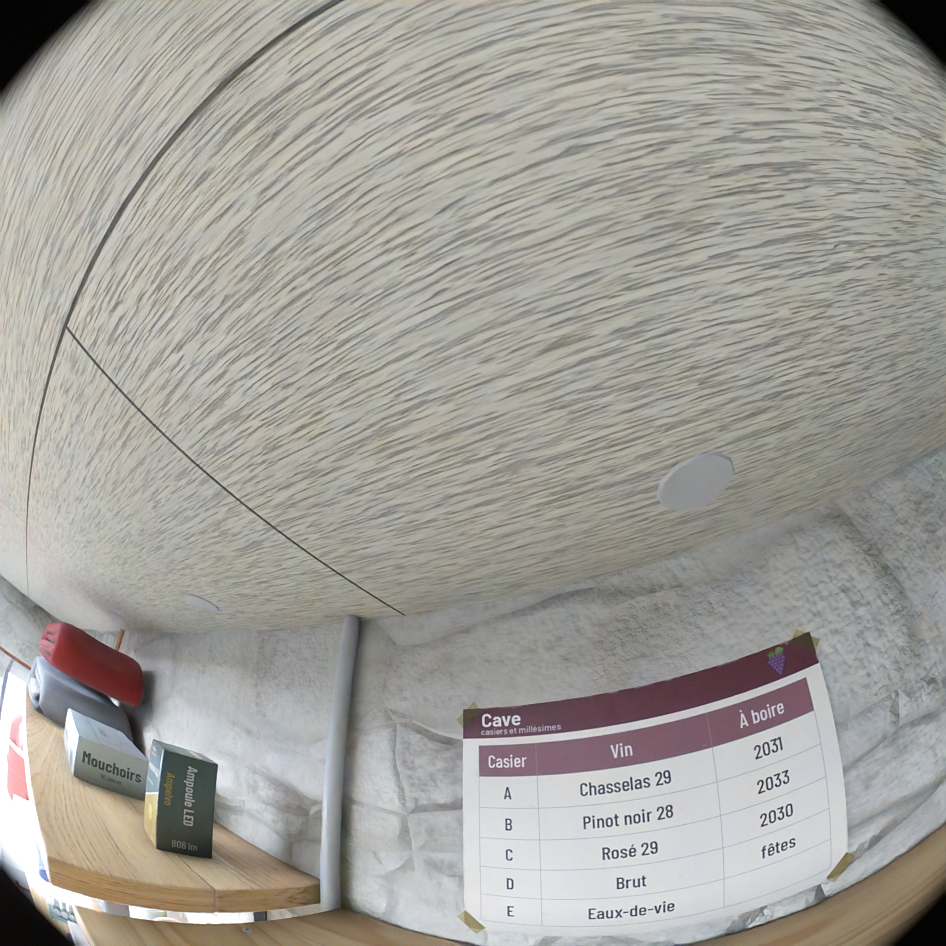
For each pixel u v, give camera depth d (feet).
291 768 0.992
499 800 0.730
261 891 0.453
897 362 0.441
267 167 0.289
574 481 0.722
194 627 1.687
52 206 0.185
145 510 0.797
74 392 0.473
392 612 1.234
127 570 1.155
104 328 0.393
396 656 1.157
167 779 0.580
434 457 0.667
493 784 0.766
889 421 0.565
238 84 0.192
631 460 0.678
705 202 0.327
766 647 0.695
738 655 0.723
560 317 0.469
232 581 1.108
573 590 1.053
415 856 0.679
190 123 0.210
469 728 0.899
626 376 0.538
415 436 0.628
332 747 0.932
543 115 0.272
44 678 0.890
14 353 0.342
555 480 0.719
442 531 0.846
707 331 0.469
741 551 0.878
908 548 0.573
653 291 0.431
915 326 0.366
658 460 0.679
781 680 0.620
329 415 0.587
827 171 0.237
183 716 1.366
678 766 0.619
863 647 0.537
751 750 0.556
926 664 0.381
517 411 0.592
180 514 0.806
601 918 0.414
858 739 0.412
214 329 0.445
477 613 1.141
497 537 0.868
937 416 0.525
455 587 1.072
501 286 0.436
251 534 0.867
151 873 0.259
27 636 3.030
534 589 1.092
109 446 0.603
